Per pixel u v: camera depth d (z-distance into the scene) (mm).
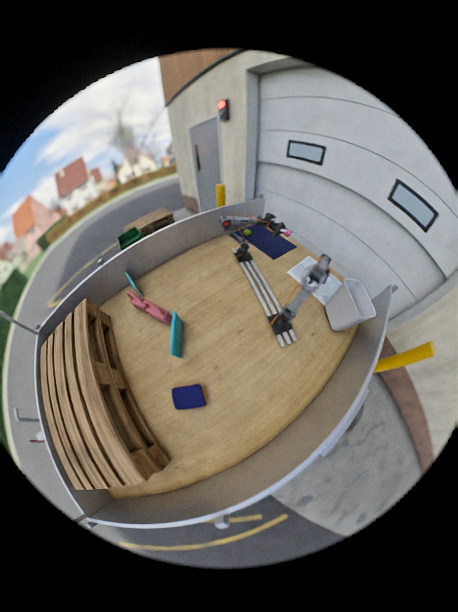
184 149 1582
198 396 623
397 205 336
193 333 851
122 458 261
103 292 947
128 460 262
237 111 527
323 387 630
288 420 563
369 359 429
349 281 671
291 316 689
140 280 1109
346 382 475
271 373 710
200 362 761
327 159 585
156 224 2572
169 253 1172
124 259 906
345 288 641
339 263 1302
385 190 354
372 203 563
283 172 1102
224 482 326
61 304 661
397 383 708
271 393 653
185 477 393
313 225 1319
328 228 1171
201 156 1506
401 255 547
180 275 1101
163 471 402
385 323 469
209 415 609
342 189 731
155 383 696
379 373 999
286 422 558
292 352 760
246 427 567
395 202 337
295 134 568
